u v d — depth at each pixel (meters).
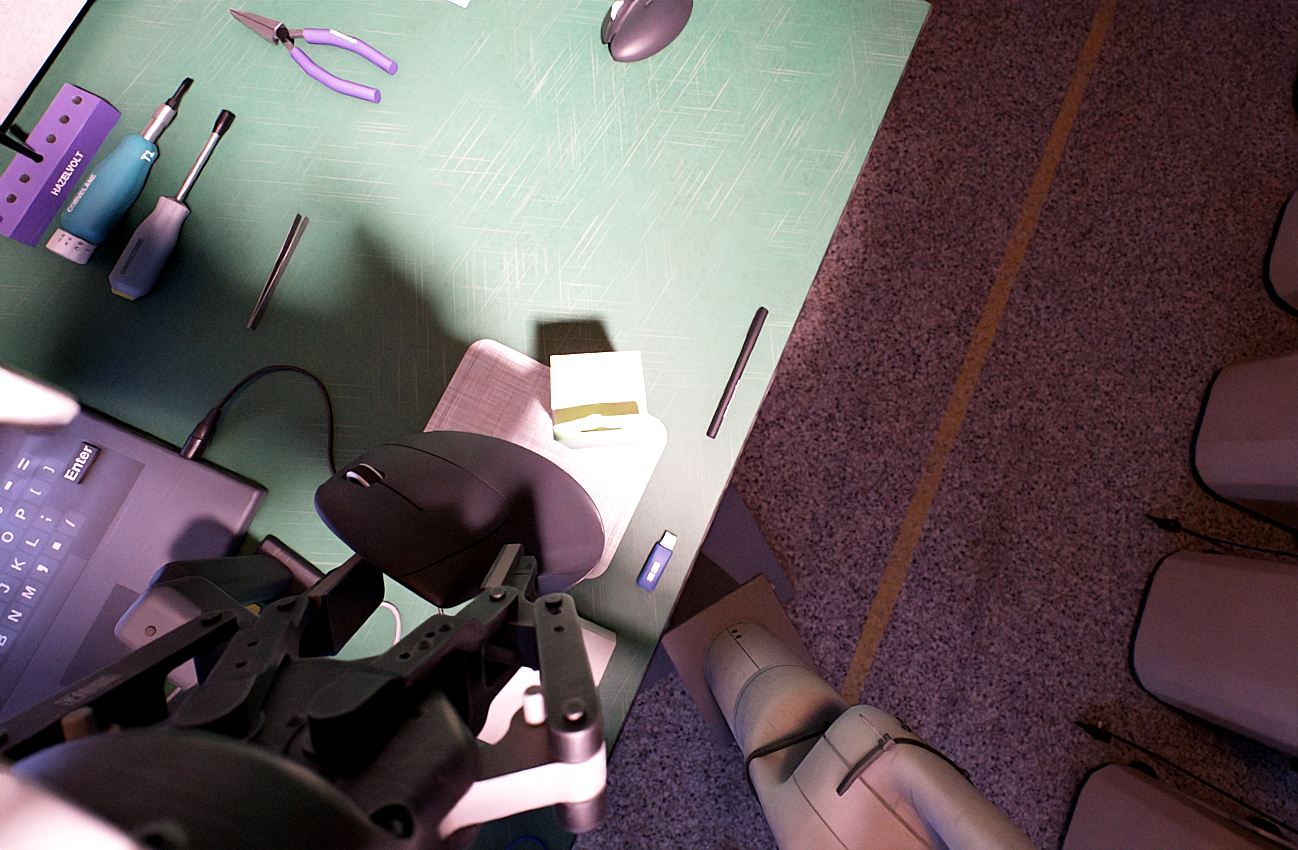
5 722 0.120
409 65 0.562
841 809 0.292
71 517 0.473
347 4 0.564
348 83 0.541
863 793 0.291
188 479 0.484
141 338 0.511
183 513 0.481
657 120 0.576
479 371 0.529
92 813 0.067
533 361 0.534
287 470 0.508
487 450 0.246
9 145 0.475
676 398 0.545
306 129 0.546
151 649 0.145
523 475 0.241
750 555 1.314
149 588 0.352
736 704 0.452
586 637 0.480
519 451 0.253
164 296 0.517
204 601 0.365
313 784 0.082
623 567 0.522
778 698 0.408
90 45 0.538
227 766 0.078
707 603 0.681
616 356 0.376
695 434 0.542
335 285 0.531
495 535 0.211
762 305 0.563
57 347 0.505
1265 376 1.324
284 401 0.515
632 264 0.557
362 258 0.536
